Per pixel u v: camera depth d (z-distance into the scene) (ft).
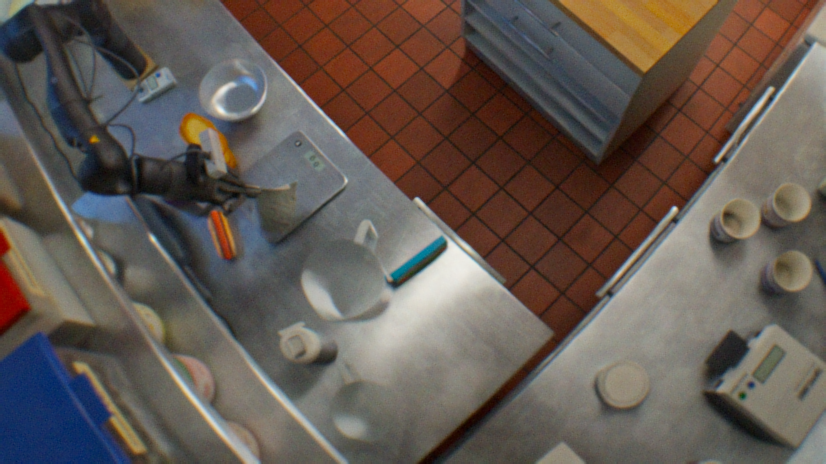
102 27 4.736
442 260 4.662
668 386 4.074
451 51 9.037
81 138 3.091
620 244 7.491
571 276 7.281
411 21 9.313
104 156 3.061
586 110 7.494
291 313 4.404
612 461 3.773
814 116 5.280
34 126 5.194
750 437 3.799
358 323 4.378
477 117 8.478
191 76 5.528
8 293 1.574
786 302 4.378
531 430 3.929
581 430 3.917
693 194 7.826
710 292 4.466
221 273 4.555
